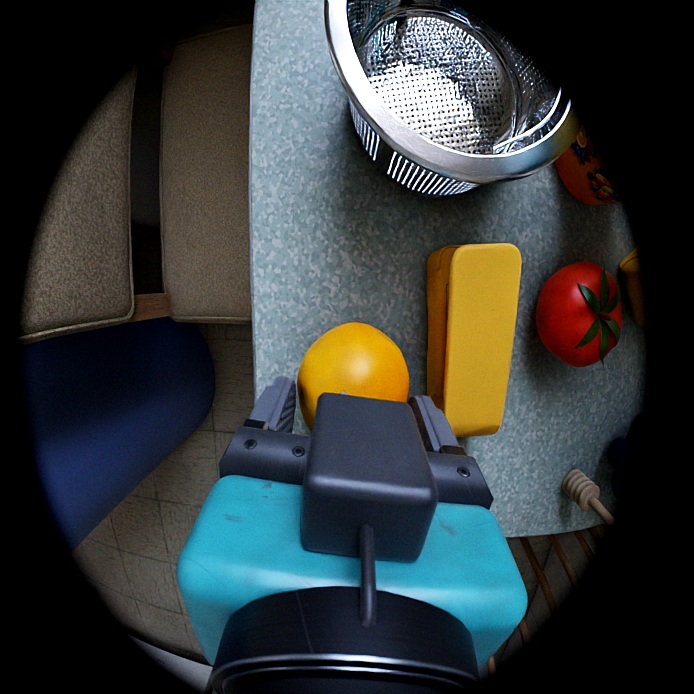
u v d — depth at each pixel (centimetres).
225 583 6.1
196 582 6.0
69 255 28.1
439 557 6.9
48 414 40.3
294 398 16.7
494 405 16.1
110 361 58.2
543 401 19.9
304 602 5.3
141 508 114.4
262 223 19.1
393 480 6.2
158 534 116.2
